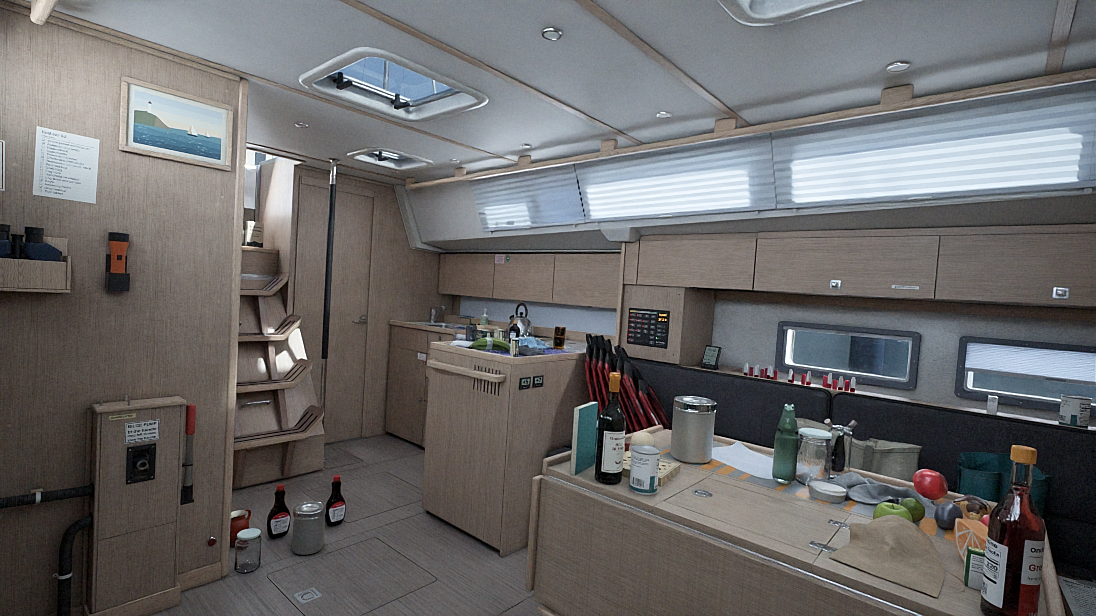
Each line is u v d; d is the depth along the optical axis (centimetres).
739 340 293.9
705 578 116.7
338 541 243.0
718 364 301.8
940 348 234.1
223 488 206.4
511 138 259.4
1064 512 173.8
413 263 425.2
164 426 183.1
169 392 190.7
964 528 109.2
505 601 204.9
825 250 227.7
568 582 142.4
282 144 301.3
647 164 257.8
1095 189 160.3
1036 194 169.4
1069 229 178.9
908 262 207.9
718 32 144.4
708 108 201.8
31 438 164.1
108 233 174.4
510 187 326.7
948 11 127.4
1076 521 171.9
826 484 144.0
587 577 138.2
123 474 175.4
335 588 206.2
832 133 199.6
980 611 91.3
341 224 377.1
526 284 376.6
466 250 426.7
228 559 209.6
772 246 242.5
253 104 232.6
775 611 106.7
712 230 260.7
